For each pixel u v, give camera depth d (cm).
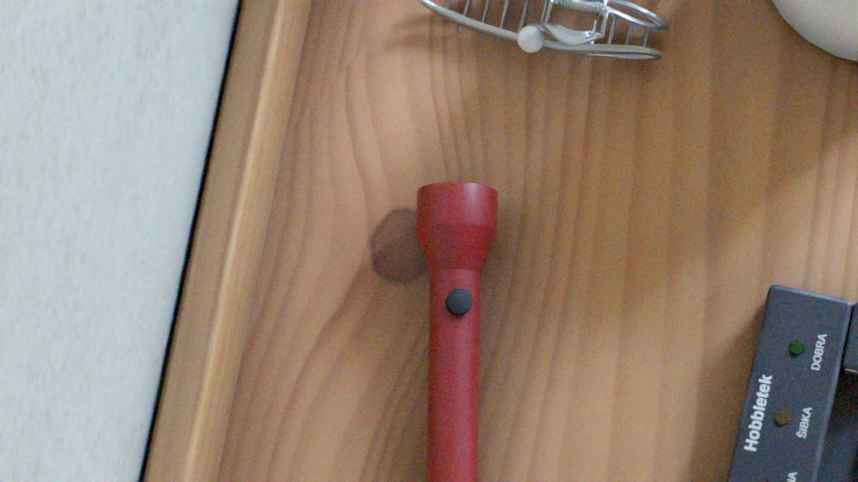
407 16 97.3
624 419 92.3
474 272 91.8
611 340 93.2
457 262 91.4
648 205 94.9
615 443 92.0
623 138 95.8
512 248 94.3
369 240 94.3
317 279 93.8
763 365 90.8
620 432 92.1
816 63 96.9
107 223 78.6
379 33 97.0
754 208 95.0
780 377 90.6
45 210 71.8
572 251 94.3
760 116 96.2
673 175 95.3
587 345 93.2
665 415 92.4
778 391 90.5
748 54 97.0
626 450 91.9
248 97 90.9
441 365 90.5
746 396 90.5
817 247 94.5
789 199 95.1
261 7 92.0
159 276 86.0
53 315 74.0
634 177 95.3
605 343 93.2
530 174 95.3
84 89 74.2
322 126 95.8
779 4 96.4
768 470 89.6
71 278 75.3
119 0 76.7
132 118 79.9
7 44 66.6
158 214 84.8
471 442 90.1
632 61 96.8
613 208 94.9
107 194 78.1
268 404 92.3
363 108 96.0
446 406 90.0
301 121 95.8
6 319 69.5
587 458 91.8
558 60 96.8
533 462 91.7
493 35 96.2
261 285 93.7
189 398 87.3
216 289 88.5
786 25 97.4
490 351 93.0
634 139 95.8
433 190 91.7
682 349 93.2
